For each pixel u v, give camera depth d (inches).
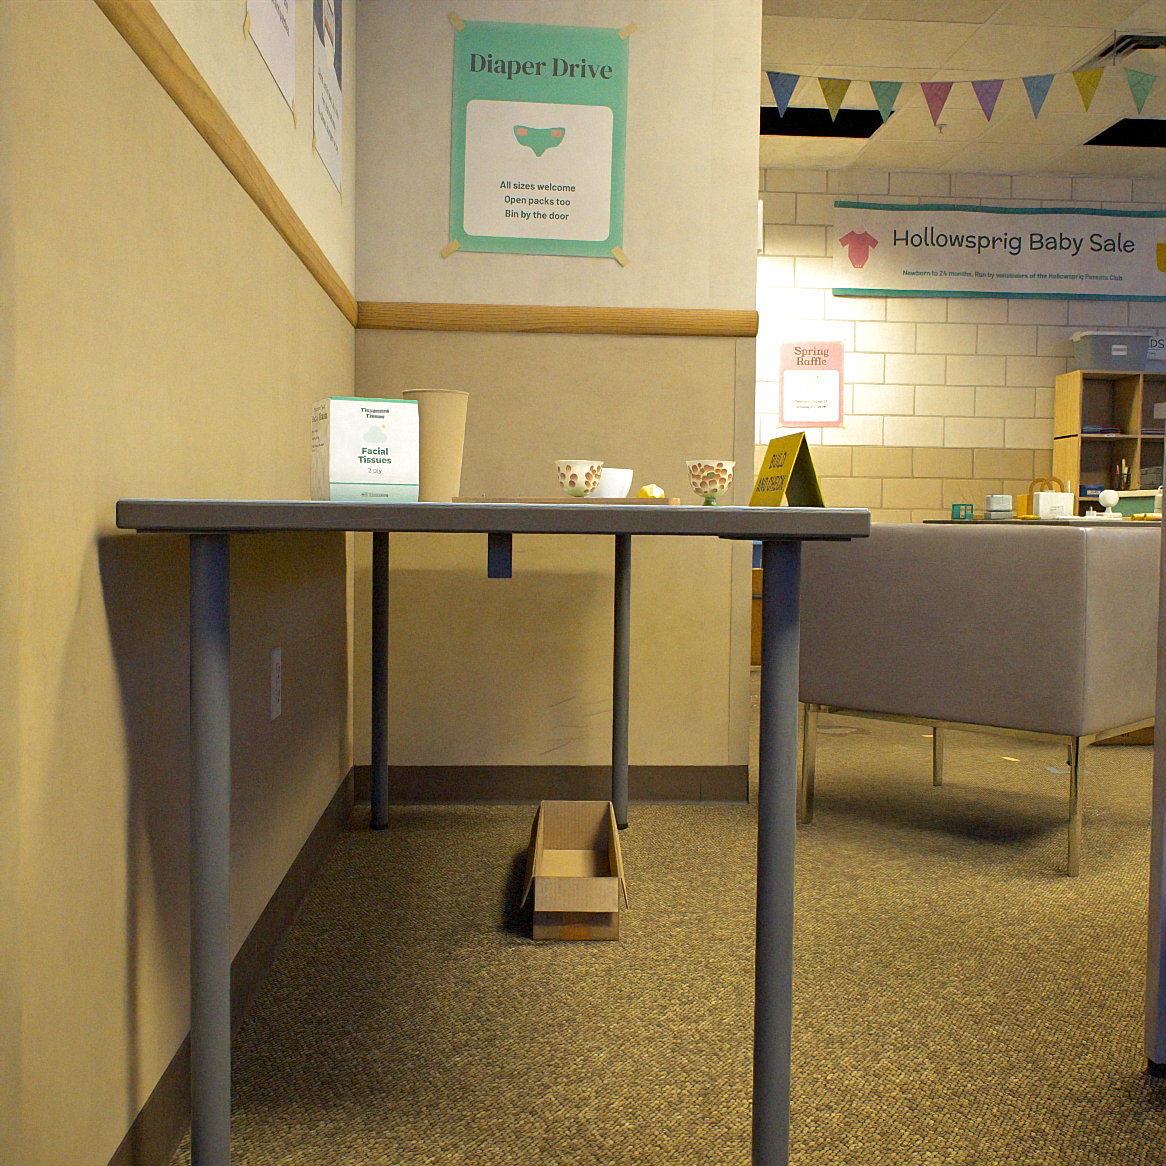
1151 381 342.14
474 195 127.88
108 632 49.16
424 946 87.61
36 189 41.20
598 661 130.93
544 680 130.69
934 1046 71.98
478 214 127.99
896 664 116.23
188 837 62.03
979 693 110.96
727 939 89.89
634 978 82.02
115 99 49.38
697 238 129.49
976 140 307.59
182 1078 60.87
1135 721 113.60
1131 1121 63.23
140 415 53.18
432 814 126.43
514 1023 74.48
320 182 103.54
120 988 51.16
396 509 47.76
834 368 337.85
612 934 89.18
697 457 130.55
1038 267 339.30
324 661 108.57
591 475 73.07
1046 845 117.34
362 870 106.16
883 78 265.73
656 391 129.97
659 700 131.50
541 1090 65.81
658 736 131.68
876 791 139.90
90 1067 47.51
